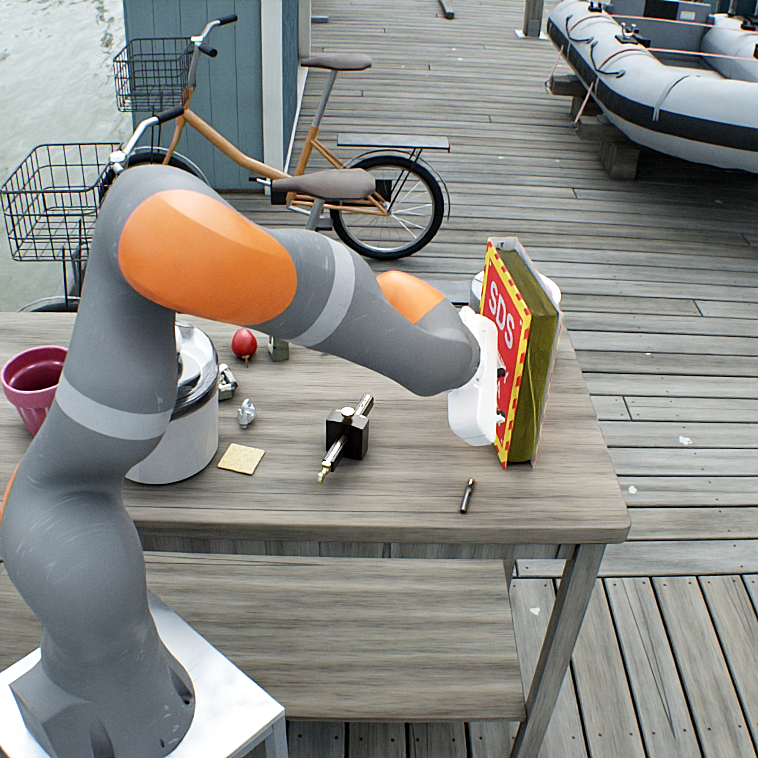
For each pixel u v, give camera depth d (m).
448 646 1.928
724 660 2.189
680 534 2.568
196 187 0.869
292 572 2.089
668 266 3.962
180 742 1.225
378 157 3.570
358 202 3.714
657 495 2.704
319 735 1.989
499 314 1.456
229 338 1.775
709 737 1.995
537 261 3.943
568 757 1.957
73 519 0.981
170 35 3.901
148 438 0.956
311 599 2.024
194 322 1.820
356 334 1.045
